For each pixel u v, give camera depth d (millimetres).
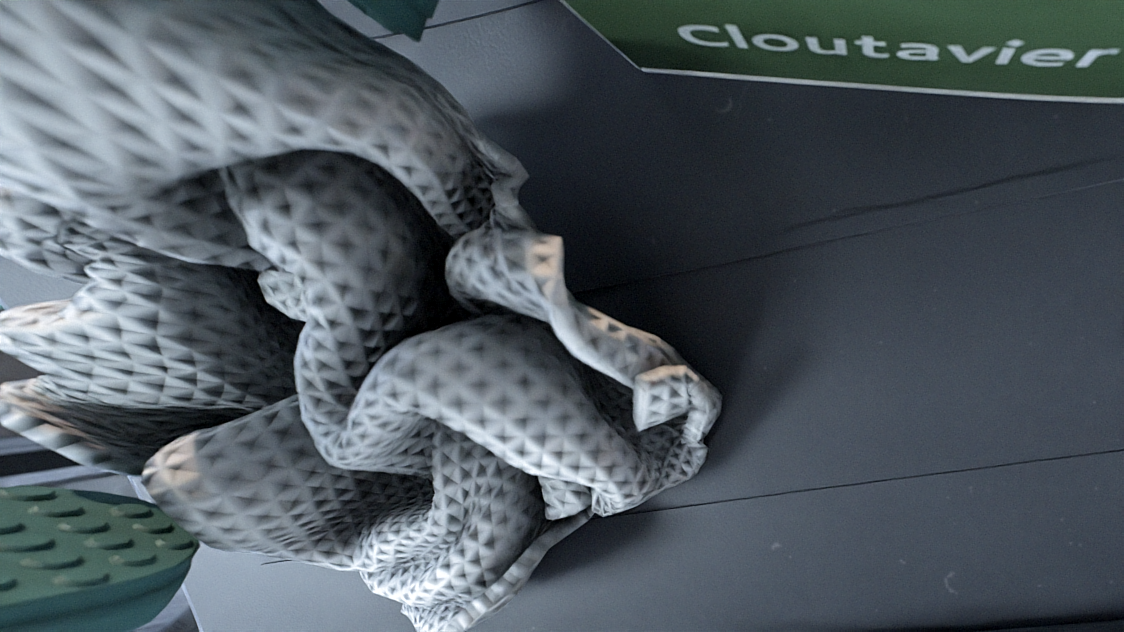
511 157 97
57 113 75
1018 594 120
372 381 87
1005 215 107
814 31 83
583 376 108
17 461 1072
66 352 106
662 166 113
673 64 104
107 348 106
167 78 73
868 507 121
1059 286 108
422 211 102
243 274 117
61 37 72
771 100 108
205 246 93
